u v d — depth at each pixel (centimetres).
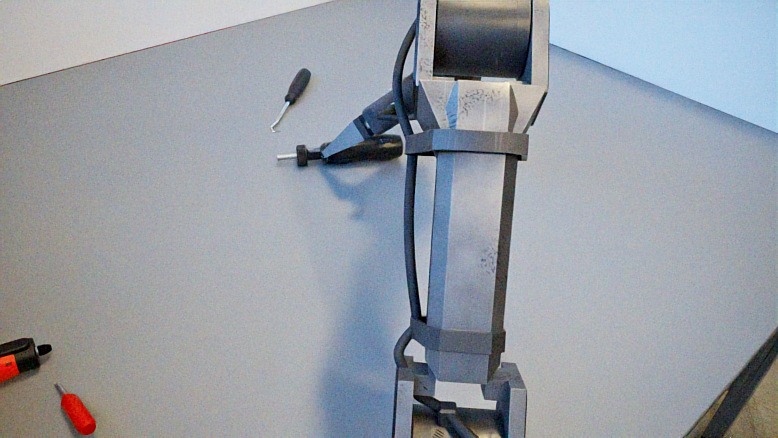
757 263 77.3
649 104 110.4
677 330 68.1
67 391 59.9
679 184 90.6
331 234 79.6
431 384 39.4
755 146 99.8
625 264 76.5
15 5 105.1
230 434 56.7
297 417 58.2
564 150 97.3
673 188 89.8
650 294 72.4
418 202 85.5
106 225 79.8
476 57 39.4
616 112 107.7
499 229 36.6
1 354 58.8
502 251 37.2
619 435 57.6
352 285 72.3
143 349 64.1
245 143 96.5
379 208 84.2
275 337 65.8
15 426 56.7
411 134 41.3
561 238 80.1
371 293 71.4
